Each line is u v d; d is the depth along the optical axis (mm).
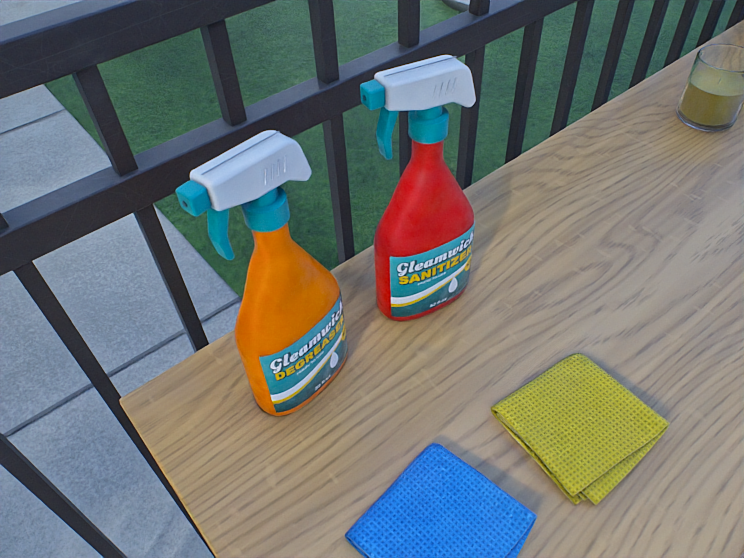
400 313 615
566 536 476
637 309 629
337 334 547
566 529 480
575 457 508
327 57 570
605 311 629
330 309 516
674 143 823
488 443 533
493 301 645
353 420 554
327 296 507
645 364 582
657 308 629
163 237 563
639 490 499
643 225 715
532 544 473
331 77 586
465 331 619
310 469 524
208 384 588
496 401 562
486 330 619
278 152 397
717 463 512
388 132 470
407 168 527
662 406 551
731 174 773
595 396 548
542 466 514
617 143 829
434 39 643
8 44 389
